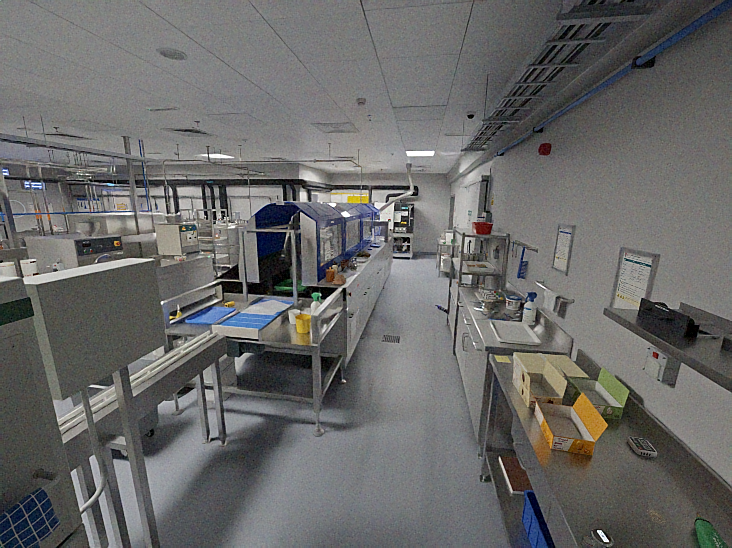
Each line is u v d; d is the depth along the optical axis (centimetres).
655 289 128.1
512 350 200.3
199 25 189.5
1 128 467.7
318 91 301.0
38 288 97.5
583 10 114.2
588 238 181.6
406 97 314.1
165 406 275.4
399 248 1145.6
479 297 308.2
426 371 340.4
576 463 110.2
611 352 154.8
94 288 114.8
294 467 214.1
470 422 261.2
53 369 103.4
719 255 101.1
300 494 194.2
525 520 150.6
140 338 135.4
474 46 210.5
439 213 1094.3
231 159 792.4
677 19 117.4
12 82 283.1
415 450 230.6
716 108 104.5
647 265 132.8
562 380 140.3
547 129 250.6
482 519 180.0
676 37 113.9
